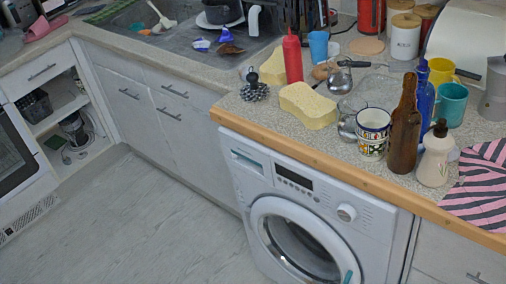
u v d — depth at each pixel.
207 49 1.563
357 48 1.411
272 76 1.300
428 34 1.223
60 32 1.937
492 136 1.023
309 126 1.132
